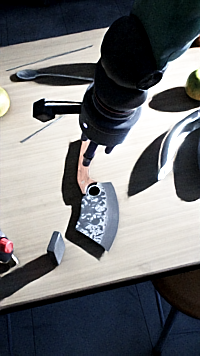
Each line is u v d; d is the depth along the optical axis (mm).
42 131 793
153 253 603
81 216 645
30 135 785
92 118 461
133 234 627
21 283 590
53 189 697
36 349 1234
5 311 573
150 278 590
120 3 2546
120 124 465
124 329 1251
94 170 717
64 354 1218
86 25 2411
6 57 968
